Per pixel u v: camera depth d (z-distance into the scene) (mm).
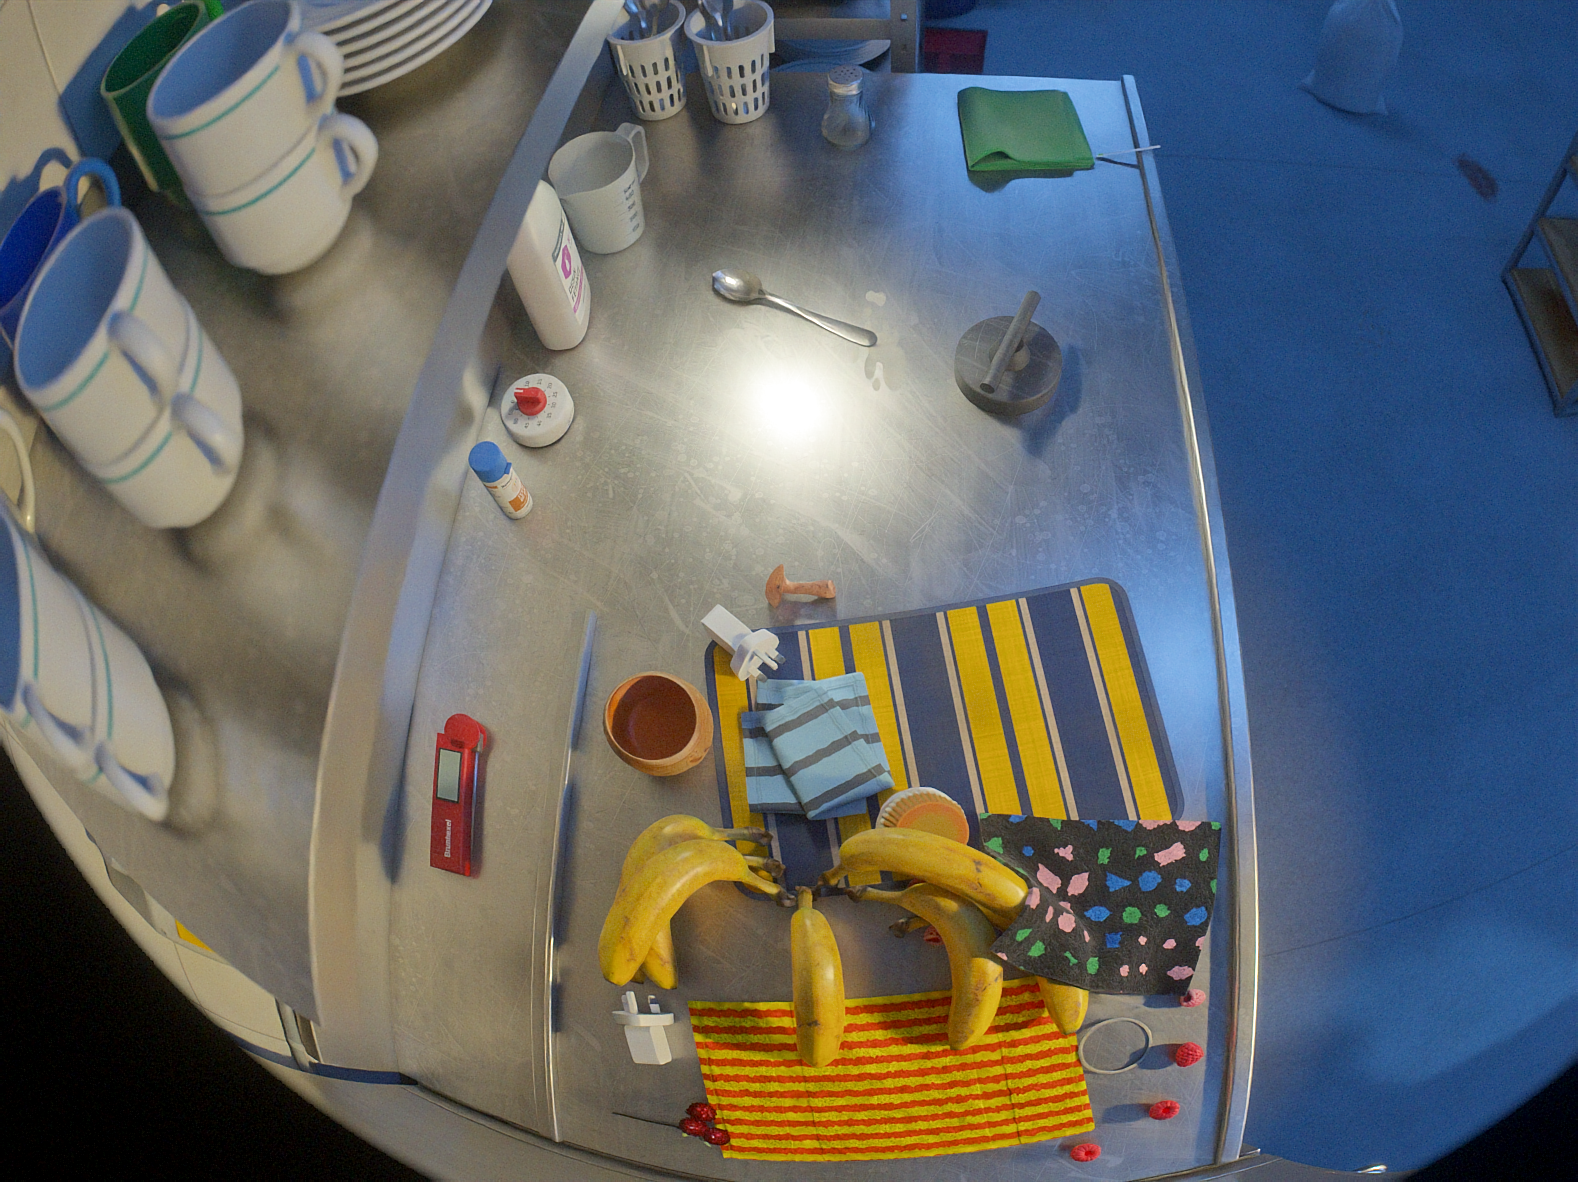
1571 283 1816
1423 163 2470
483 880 543
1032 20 2877
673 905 487
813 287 980
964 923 511
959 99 1175
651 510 800
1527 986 866
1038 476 831
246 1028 180
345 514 262
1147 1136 389
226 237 296
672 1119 400
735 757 645
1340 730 1405
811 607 743
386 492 272
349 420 288
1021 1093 436
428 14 408
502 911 525
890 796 628
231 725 199
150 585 226
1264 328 2053
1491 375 1946
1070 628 727
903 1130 409
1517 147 2553
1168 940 531
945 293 977
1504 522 1672
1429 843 1208
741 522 796
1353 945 1088
